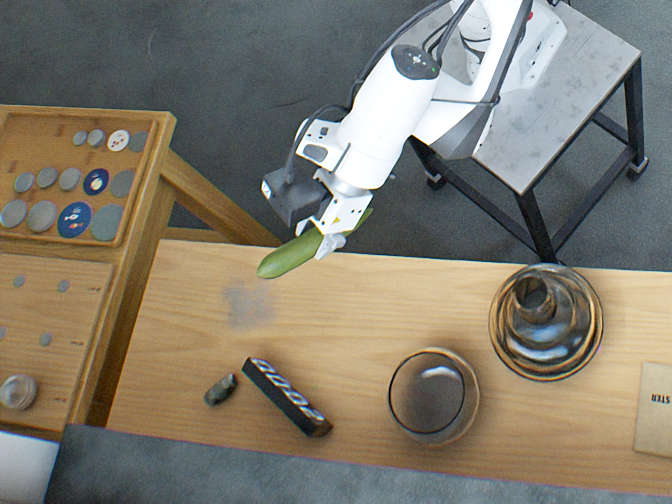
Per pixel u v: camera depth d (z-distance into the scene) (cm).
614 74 169.9
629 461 120.3
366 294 139.4
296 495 108.4
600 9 255.5
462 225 225.5
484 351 131.8
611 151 230.5
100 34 279.5
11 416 133.9
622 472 119.6
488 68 114.1
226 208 190.1
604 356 128.7
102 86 267.8
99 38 278.6
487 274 138.3
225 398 131.9
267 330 138.5
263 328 138.8
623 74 170.4
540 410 125.9
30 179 158.8
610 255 215.3
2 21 289.5
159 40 274.3
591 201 202.8
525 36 166.2
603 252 216.0
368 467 109.1
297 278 142.6
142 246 160.9
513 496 104.8
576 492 104.0
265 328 138.7
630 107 190.3
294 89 256.4
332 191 110.2
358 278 141.1
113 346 151.1
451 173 212.1
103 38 278.3
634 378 126.3
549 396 126.8
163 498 110.3
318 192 105.2
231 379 132.4
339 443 127.3
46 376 136.9
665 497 102.3
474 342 132.7
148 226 162.9
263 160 244.8
